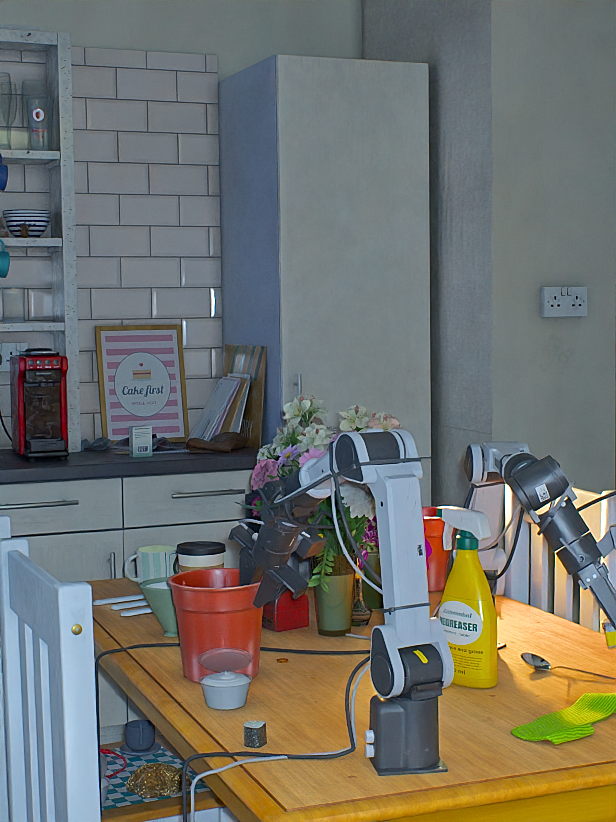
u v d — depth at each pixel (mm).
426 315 4251
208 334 4557
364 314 4171
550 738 1846
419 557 1774
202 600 2142
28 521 3822
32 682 1977
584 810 1788
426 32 4266
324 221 4102
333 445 1874
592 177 4062
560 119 4008
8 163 4253
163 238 4477
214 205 4537
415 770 1744
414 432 4261
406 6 4385
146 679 2218
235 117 4369
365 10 4670
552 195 4014
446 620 2155
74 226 4147
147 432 4037
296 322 4088
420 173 4212
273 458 2549
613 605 1868
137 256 4454
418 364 4251
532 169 3983
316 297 4108
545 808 1767
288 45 4607
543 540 2760
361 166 4136
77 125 4349
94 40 4359
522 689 2120
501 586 2344
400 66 4163
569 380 4076
